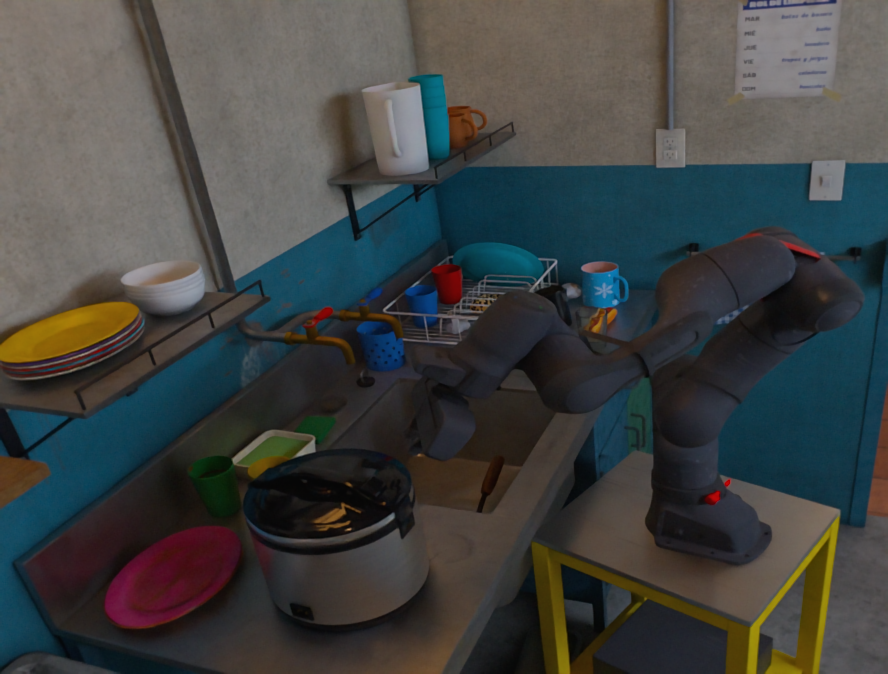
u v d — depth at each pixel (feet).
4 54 3.930
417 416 4.170
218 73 5.270
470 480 6.683
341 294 6.860
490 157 7.856
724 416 4.651
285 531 3.894
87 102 4.385
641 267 7.882
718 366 4.634
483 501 6.124
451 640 4.084
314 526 3.896
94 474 4.676
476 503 6.393
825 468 8.289
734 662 4.858
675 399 4.681
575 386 3.710
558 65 7.183
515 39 7.201
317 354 6.476
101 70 4.447
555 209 7.892
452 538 4.804
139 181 4.764
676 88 6.932
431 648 4.050
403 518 3.999
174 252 5.073
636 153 7.335
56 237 4.293
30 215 4.142
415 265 7.851
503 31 7.202
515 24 7.135
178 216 5.074
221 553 4.823
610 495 5.813
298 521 3.934
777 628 7.380
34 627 4.409
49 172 4.217
